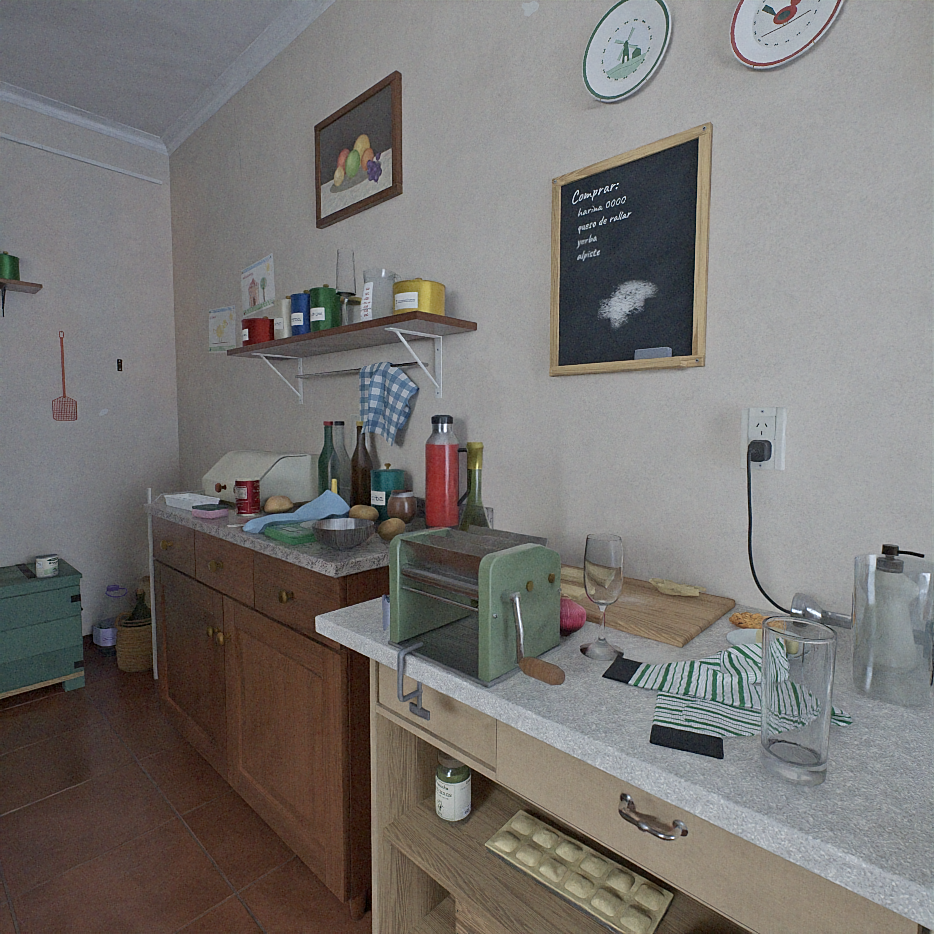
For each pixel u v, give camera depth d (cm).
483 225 144.0
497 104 138.8
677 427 111.4
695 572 110.3
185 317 285.7
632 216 114.6
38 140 250.5
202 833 151.4
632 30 112.5
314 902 129.6
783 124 95.9
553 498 133.0
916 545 86.3
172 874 137.5
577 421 127.3
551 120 128.2
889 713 65.0
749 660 76.1
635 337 115.4
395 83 161.2
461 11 145.6
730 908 57.6
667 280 110.2
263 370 230.4
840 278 91.4
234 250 243.4
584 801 69.5
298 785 128.8
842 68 89.8
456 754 88.2
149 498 236.6
